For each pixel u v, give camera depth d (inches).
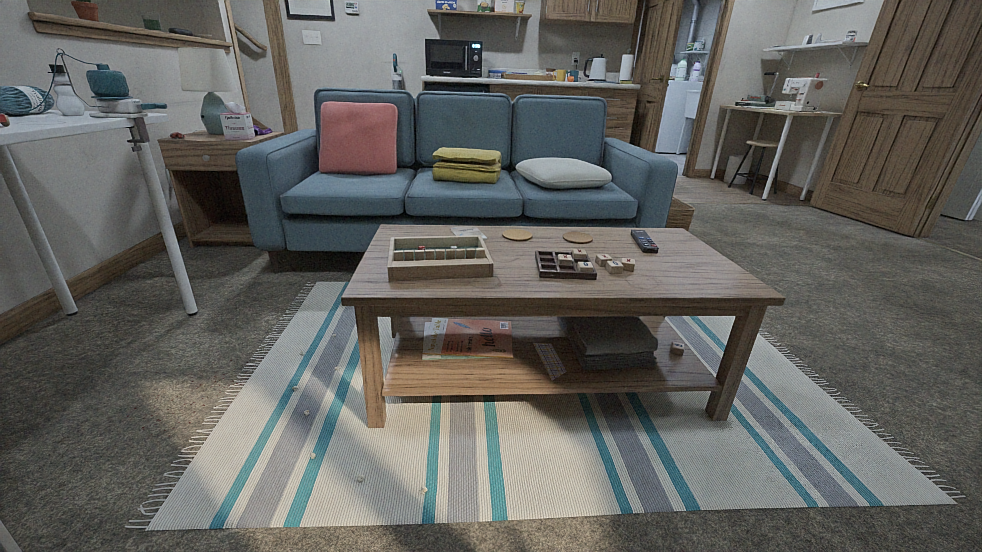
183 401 50.07
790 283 86.80
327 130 86.65
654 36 146.98
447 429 47.26
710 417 50.22
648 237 54.78
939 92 109.43
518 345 53.67
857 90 128.35
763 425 49.52
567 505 39.28
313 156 92.28
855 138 129.79
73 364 55.53
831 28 144.41
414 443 45.29
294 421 47.55
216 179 101.81
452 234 55.51
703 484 41.87
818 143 149.46
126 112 50.93
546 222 80.13
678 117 238.32
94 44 74.36
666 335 57.04
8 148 60.25
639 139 159.42
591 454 44.77
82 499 38.36
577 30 158.61
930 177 111.93
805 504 40.28
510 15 147.06
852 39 132.36
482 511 38.44
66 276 69.23
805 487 41.96
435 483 40.92
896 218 120.15
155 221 89.46
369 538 36.04
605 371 49.44
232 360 57.46
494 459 43.75
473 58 144.01
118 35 79.00
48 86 66.08
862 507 40.38
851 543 37.11
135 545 34.84
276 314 68.73
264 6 147.99
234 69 120.58
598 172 80.41
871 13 130.39
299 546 35.23
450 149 83.73
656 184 77.10
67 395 50.31
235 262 86.72
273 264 81.56
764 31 162.81
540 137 95.09
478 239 50.29
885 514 39.79
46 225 65.84
